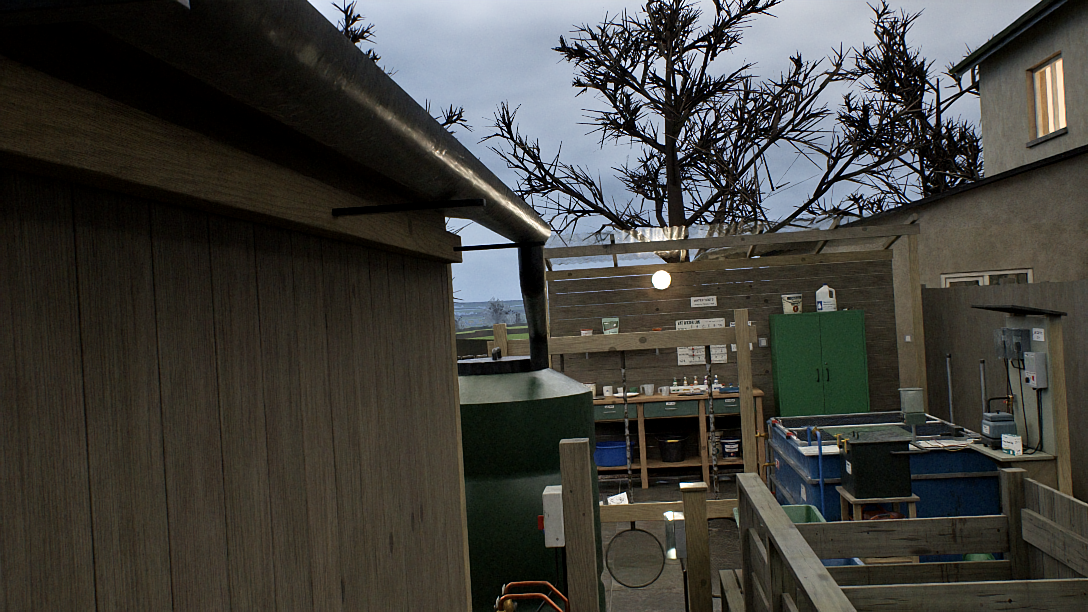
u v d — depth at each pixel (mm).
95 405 935
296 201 1391
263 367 1357
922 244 11819
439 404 2524
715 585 6647
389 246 1951
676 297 10837
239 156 1196
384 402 1984
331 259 1693
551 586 3202
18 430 818
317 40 768
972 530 3152
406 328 2214
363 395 1837
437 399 2503
